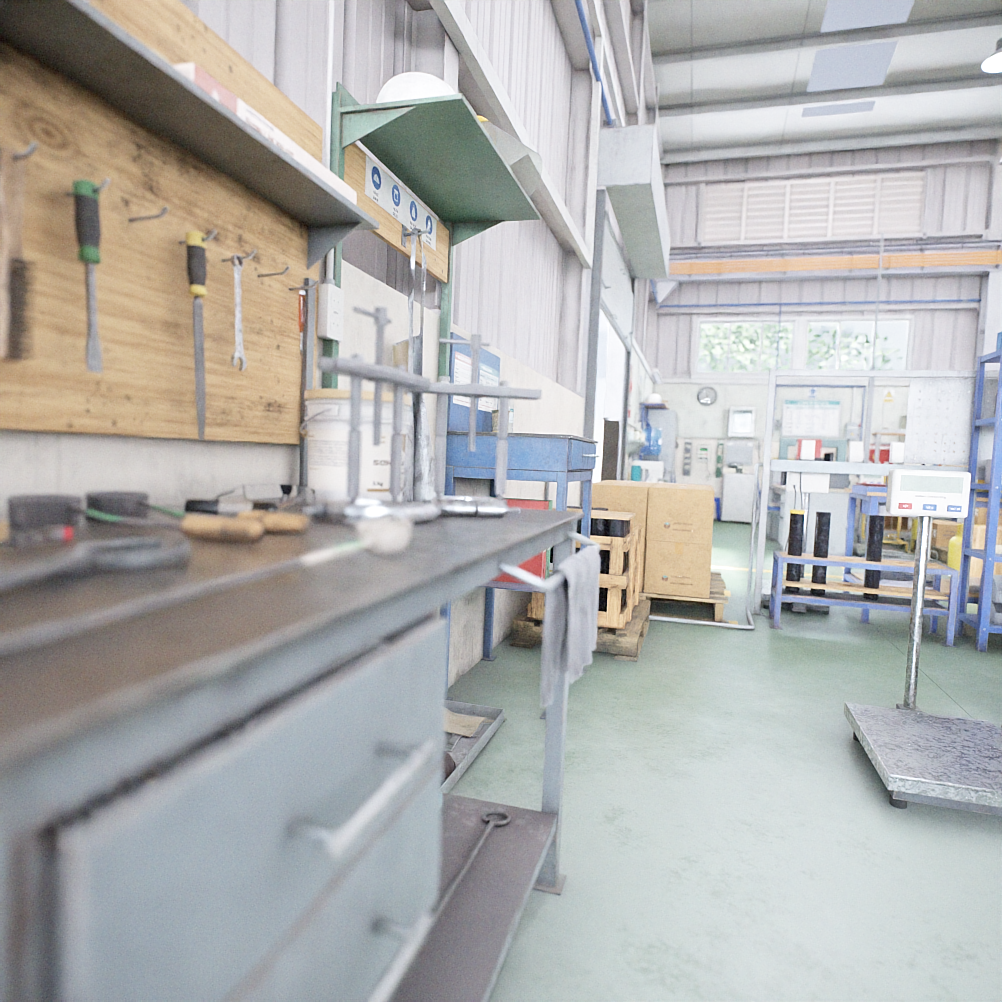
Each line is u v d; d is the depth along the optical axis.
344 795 0.499
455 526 1.067
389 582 0.584
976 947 1.358
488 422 2.973
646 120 10.154
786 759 2.200
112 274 1.060
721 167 11.827
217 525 0.781
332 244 1.546
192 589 0.465
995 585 3.710
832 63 9.515
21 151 0.910
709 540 4.031
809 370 4.191
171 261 1.174
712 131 11.171
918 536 2.414
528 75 3.925
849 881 1.559
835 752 2.271
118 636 0.388
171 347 1.186
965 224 10.856
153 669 0.335
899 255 10.645
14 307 0.860
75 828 0.291
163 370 1.171
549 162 4.573
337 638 0.510
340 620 0.472
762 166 11.642
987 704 2.820
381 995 0.483
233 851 0.378
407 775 0.500
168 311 1.174
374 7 2.166
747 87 10.117
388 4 2.254
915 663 2.426
